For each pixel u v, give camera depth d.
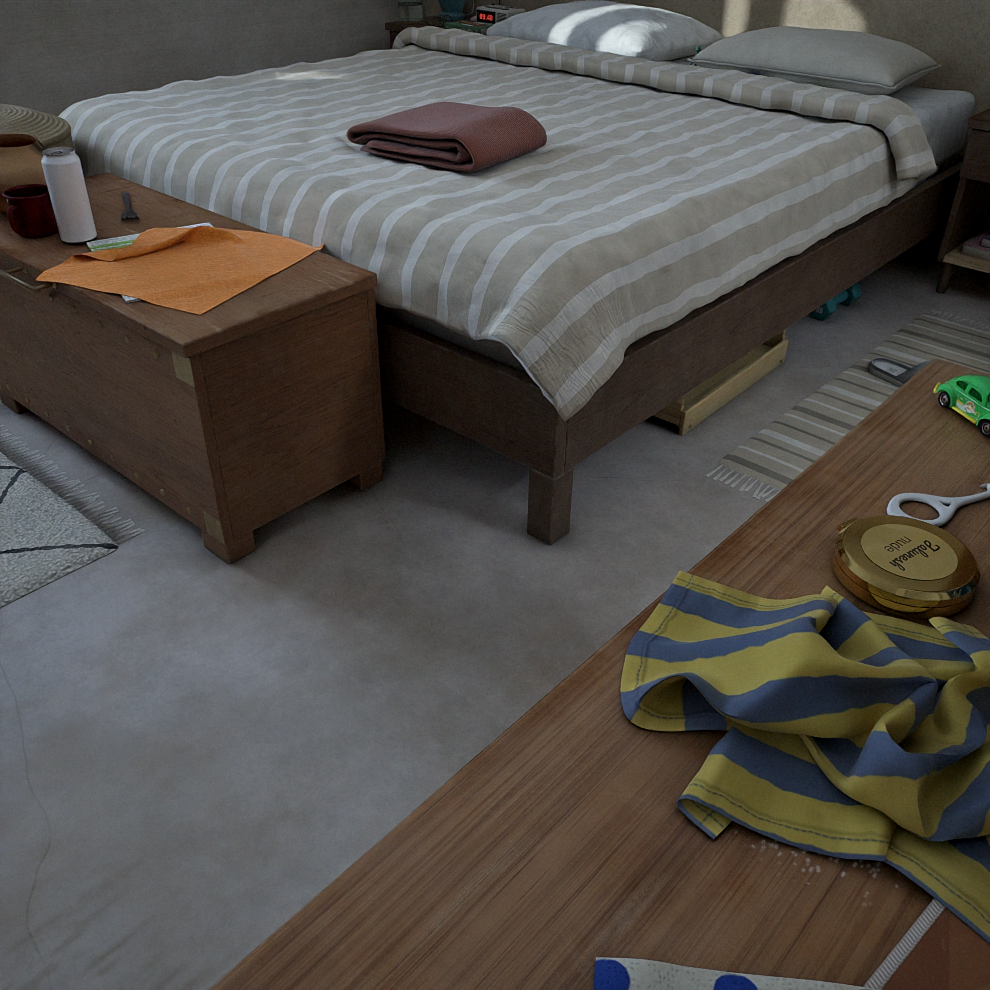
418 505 1.877
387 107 2.409
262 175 1.923
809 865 0.362
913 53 2.709
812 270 2.213
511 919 0.342
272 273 1.675
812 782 0.391
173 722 1.406
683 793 0.380
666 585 1.681
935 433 0.632
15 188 1.820
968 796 0.363
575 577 1.697
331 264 1.721
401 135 1.973
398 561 1.729
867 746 0.374
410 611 1.616
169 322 1.505
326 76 2.718
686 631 0.467
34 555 1.716
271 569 1.706
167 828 1.255
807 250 2.184
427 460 2.015
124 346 1.610
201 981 1.087
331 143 2.085
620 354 1.558
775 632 0.419
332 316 1.662
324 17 3.908
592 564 1.728
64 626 1.576
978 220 2.867
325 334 1.666
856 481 0.583
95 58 3.287
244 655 1.524
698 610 0.480
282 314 1.563
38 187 1.836
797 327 2.600
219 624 1.584
